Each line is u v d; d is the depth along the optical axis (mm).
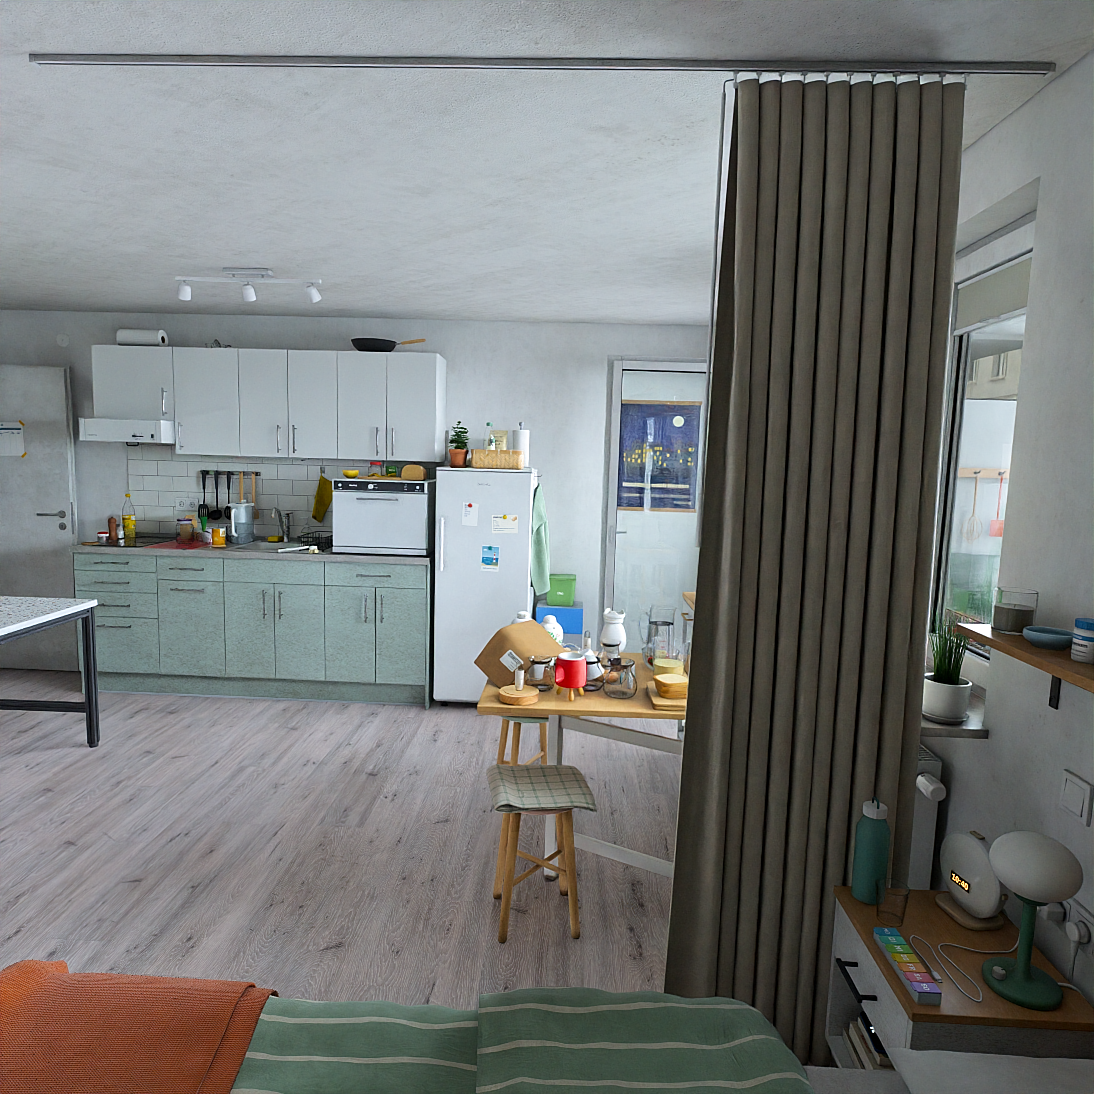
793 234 1588
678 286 3612
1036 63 1552
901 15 1404
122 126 1992
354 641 4361
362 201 2529
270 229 2879
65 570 4836
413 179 2313
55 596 4860
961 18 1408
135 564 4360
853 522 1656
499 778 2377
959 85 1546
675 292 3741
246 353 4432
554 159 2126
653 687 2403
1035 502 1640
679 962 1821
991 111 1767
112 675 4517
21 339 4812
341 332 4721
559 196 2424
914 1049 1341
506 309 4295
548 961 2223
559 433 4740
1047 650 1420
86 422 4374
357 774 3479
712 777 1727
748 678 1707
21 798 3146
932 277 1587
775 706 1715
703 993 1782
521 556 4239
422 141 2031
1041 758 1589
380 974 2146
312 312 4564
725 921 1781
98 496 4915
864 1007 1544
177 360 4454
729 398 1675
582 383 4697
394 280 3662
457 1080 1166
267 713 4252
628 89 1714
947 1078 1151
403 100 1799
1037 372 1648
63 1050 1182
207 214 2718
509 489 4196
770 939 1773
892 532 1650
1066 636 1402
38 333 4802
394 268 3426
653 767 3659
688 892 1802
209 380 4461
